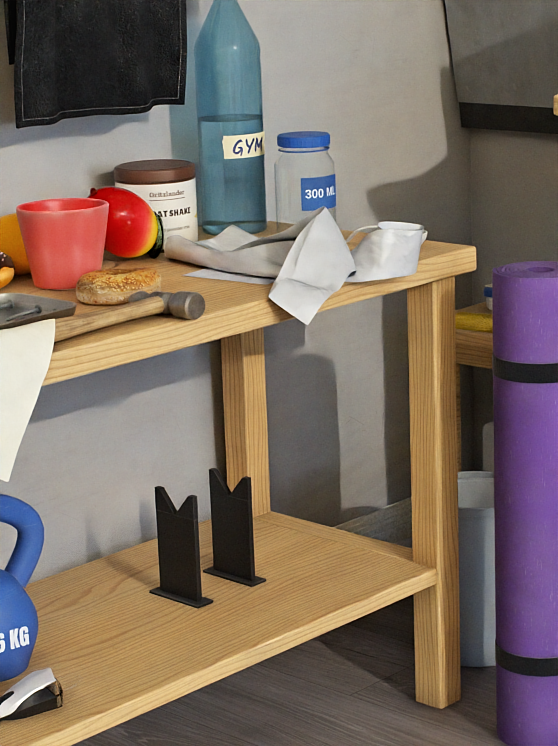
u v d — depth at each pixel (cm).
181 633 231.8
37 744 203.7
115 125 254.7
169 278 230.1
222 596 243.5
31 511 221.4
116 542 265.7
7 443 190.5
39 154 246.0
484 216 311.6
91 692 215.7
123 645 228.8
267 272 225.9
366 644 278.4
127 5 238.8
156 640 230.0
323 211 227.5
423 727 250.4
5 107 240.9
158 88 247.1
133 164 250.1
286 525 270.0
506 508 236.4
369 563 253.3
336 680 266.2
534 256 306.2
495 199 309.3
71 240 222.7
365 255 227.2
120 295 214.7
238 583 247.8
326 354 292.2
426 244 245.6
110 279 215.0
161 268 236.5
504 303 230.2
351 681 265.7
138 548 262.5
